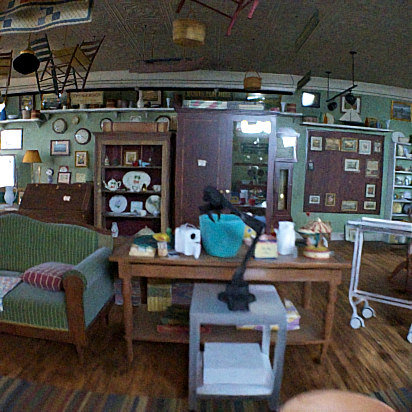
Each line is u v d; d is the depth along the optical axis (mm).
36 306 2166
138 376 2181
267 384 1889
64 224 2806
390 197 6656
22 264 2770
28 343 2445
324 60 5359
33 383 1937
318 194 6826
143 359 2403
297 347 2638
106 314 2671
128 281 2280
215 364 1922
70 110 6408
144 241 2665
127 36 4602
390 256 5630
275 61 5656
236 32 4426
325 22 3831
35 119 6430
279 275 2254
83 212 4255
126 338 2325
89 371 2182
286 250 2410
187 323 2427
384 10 3219
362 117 6662
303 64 5698
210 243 2253
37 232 2776
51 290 2394
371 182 6810
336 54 4989
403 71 5337
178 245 2329
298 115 6444
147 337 2330
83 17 2158
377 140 6697
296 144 6465
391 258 5492
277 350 1772
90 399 1871
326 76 6331
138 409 1828
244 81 4729
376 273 4647
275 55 5330
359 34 4056
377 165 6751
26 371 2064
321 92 6610
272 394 1809
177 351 2548
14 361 2158
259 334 2433
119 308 3298
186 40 2586
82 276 2146
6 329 2190
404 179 6794
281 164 6570
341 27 3918
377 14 3360
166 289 2772
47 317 2168
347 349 2575
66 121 6717
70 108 6455
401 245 6533
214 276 2257
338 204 6874
